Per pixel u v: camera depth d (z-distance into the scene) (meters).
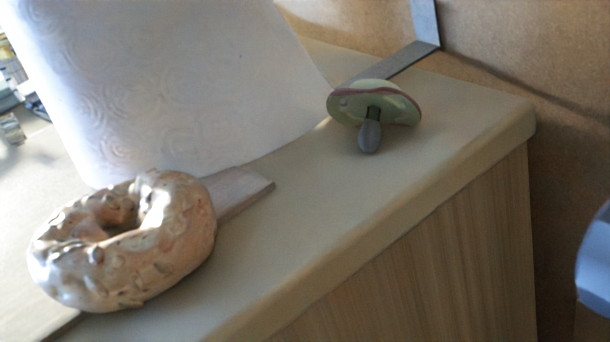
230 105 0.386
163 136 0.375
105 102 0.356
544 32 0.425
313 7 0.562
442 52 0.495
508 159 0.435
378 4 0.509
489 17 0.446
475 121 0.410
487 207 0.439
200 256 0.327
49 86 0.353
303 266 0.334
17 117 0.499
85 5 0.328
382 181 0.377
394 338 0.421
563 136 0.467
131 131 0.368
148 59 0.352
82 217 0.337
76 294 0.306
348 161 0.396
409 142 0.403
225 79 0.379
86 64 0.343
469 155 0.393
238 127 0.394
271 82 0.400
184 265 0.318
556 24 0.415
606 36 0.397
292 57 0.426
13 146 0.456
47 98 0.363
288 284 0.328
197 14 0.359
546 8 0.413
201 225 0.325
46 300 0.332
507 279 0.498
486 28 0.454
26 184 0.417
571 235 0.524
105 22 0.335
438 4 0.469
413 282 0.412
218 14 0.369
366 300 0.385
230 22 0.376
